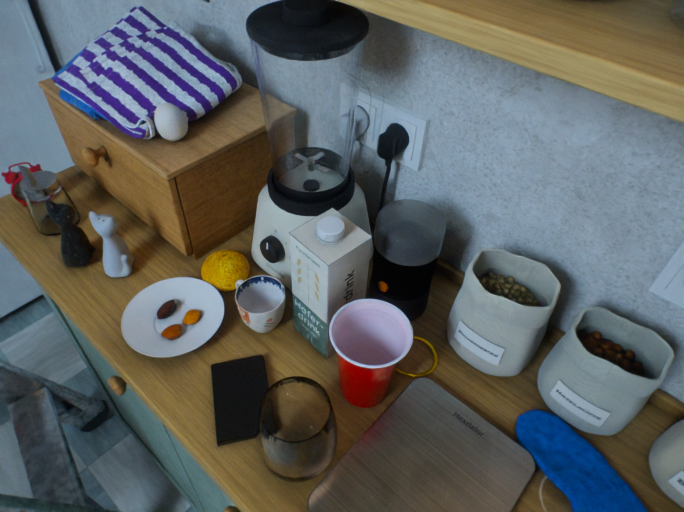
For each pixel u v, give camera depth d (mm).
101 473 1430
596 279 620
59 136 1583
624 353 596
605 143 527
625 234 564
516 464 566
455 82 612
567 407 596
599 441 607
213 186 746
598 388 554
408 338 567
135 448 1483
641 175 519
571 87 521
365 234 583
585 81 307
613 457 593
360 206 715
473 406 634
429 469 559
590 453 587
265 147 789
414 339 704
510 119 587
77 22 1264
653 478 577
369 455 568
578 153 553
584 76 306
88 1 1164
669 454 540
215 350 682
